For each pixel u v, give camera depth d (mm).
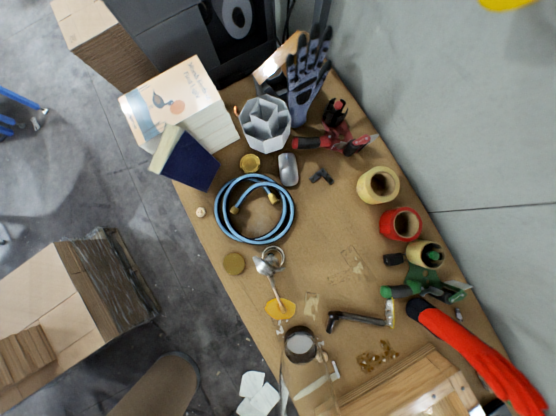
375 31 325
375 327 407
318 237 428
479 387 388
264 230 432
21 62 1515
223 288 1296
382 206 432
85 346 854
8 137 1444
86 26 891
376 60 357
